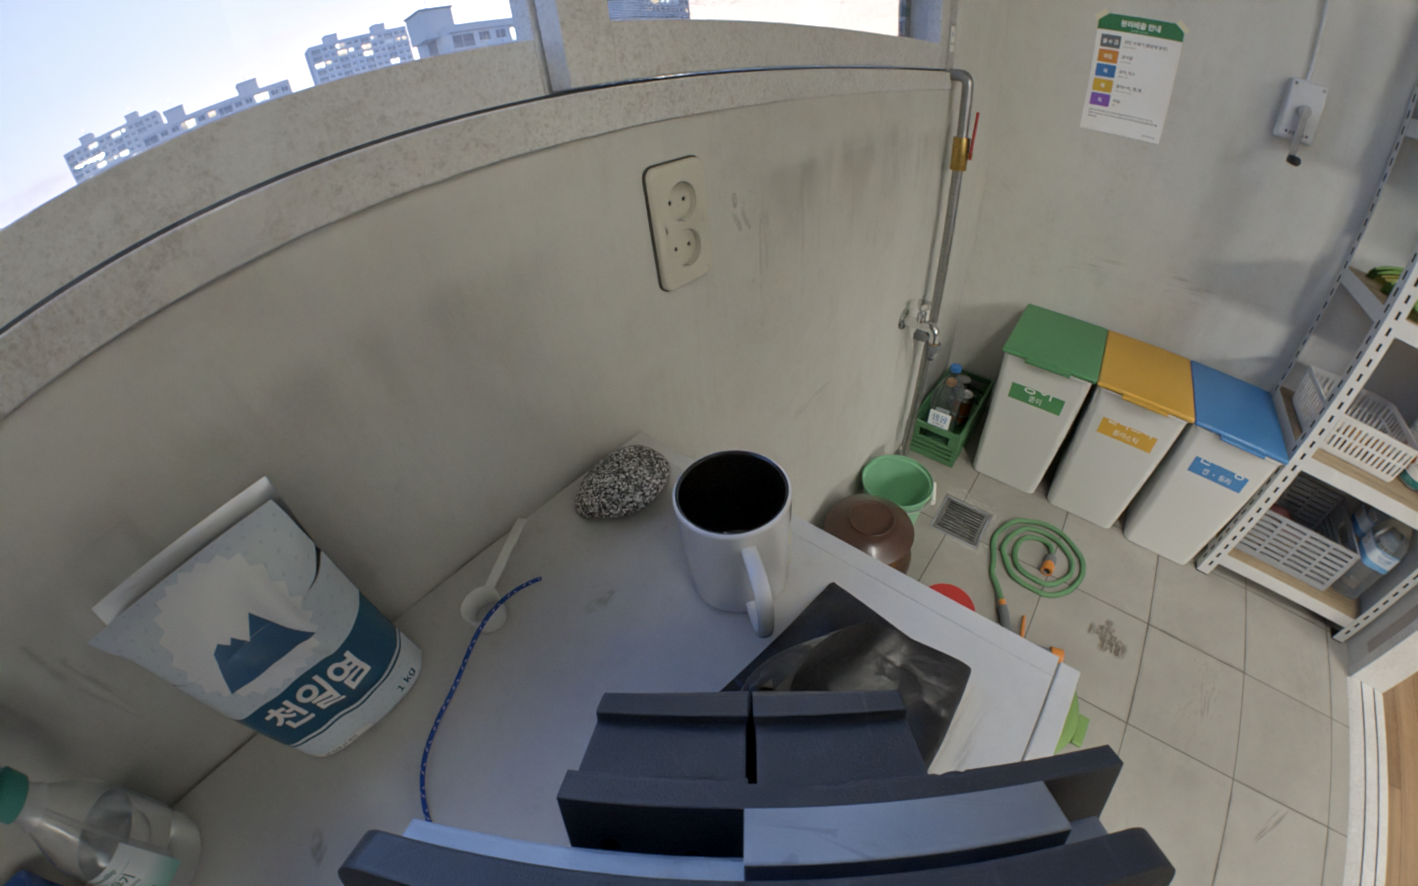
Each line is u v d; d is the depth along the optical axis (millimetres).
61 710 160
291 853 224
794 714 71
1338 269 698
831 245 699
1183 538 1048
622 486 420
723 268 534
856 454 1206
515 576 400
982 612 1094
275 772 265
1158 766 749
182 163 179
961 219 1177
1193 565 1083
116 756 193
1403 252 557
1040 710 278
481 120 272
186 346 193
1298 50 532
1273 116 650
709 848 55
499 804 263
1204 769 714
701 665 332
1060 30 868
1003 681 297
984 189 1255
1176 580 1061
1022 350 1128
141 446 187
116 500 181
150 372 181
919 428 1467
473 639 334
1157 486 1047
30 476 136
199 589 190
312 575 237
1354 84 479
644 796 55
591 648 347
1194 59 706
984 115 1035
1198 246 935
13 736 130
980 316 1501
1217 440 869
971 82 770
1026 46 945
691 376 570
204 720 251
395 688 303
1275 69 591
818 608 349
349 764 277
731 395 653
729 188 486
